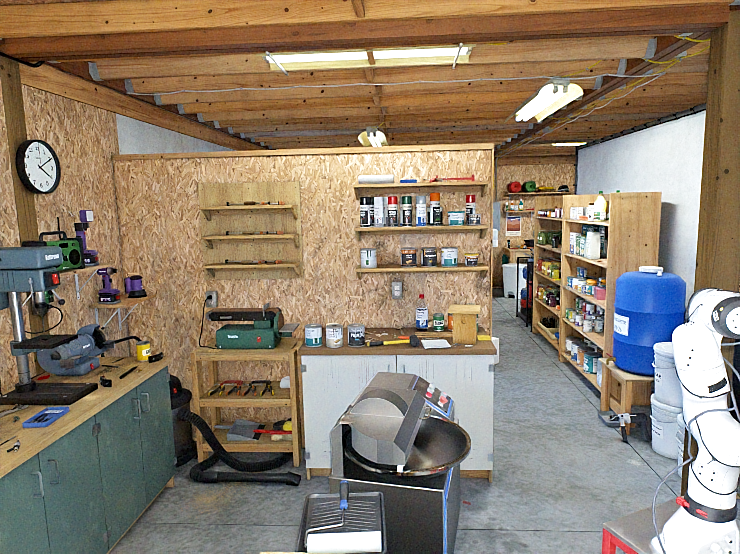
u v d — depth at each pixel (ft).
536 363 17.999
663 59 10.299
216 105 14.829
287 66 10.376
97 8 7.913
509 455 11.535
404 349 10.006
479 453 10.288
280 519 9.371
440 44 8.999
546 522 9.107
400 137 21.533
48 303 9.379
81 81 10.674
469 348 9.967
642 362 12.245
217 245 11.824
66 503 7.155
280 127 18.956
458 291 11.653
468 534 8.827
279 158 11.491
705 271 8.396
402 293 11.743
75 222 10.414
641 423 12.088
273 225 11.674
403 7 7.639
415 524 6.768
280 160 11.495
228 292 12.007
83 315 10.630
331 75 11.831
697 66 11.298
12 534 6.180
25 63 8.932
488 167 11.224
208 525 9.242
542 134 22.361
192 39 8.257
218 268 11.836
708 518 4.399
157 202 11.813
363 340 10.299
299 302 11.930
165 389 10.104
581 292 16.028
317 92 13.178
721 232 8.146
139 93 12.710
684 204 13.087
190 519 9.433
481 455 10.292
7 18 8.010
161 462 9.901
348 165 11.414
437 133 21.306
